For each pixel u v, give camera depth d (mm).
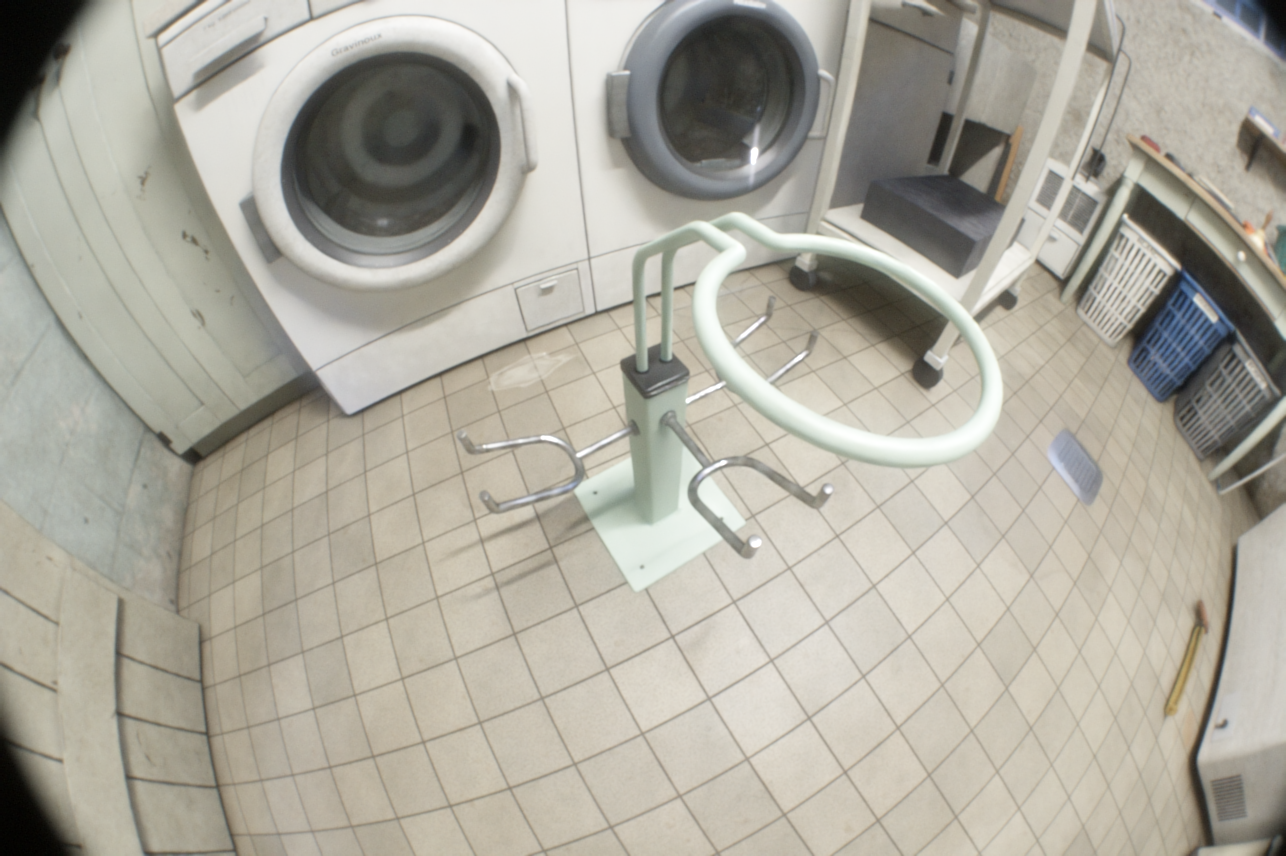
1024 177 405
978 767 381
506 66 399
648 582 567
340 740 385
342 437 703
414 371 746
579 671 495
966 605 537
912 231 724
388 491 638
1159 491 641
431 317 684
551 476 669
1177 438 763
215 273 427
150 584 359
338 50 246
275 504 602
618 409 752
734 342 498
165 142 192
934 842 322
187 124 173
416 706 441
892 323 934
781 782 408
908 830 343
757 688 486
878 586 565
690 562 591
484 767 405
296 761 342
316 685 427
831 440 124
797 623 538
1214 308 502
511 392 773
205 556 508
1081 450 717
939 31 602
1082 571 546
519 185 552
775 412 130
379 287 542
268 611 478
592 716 461
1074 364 917
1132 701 364
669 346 374
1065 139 1010
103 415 303
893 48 632
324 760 358
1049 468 690
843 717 456
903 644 510
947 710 443
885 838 341
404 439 704
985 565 574
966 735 415
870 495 657
